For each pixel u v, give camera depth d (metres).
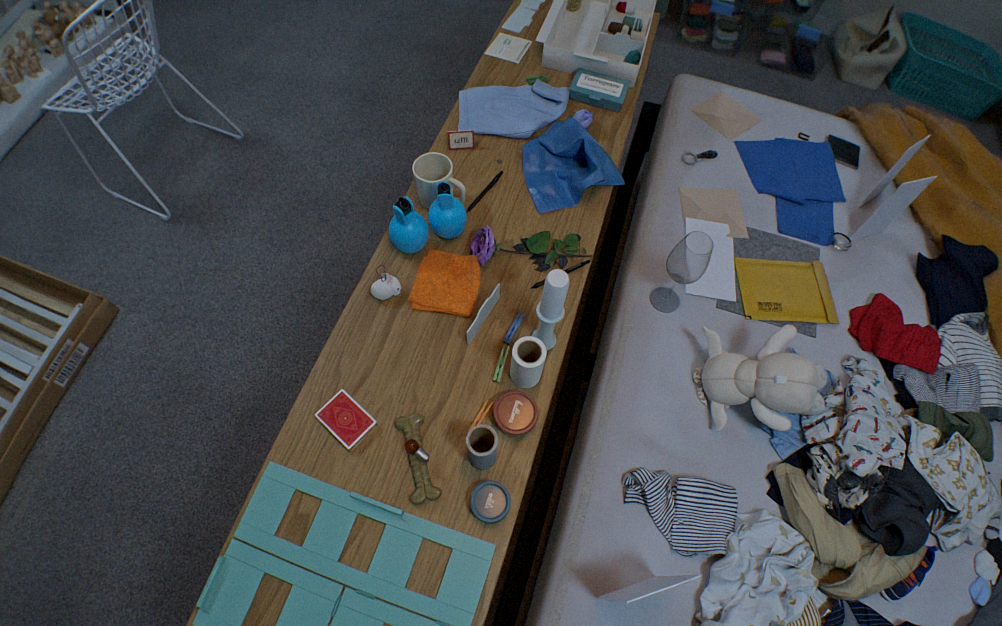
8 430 1.464
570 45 1.404
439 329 0.987
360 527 0.817
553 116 1.254
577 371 1.360
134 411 1.632
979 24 2.349
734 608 0.859
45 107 1.670
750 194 1.379
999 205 1.309
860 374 1.081
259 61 2.482
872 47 2.643
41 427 1.580
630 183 1.675
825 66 2.602
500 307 1.013
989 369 1.089
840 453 0.987
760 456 1.043
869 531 0.926
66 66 2.331
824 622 0.872
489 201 1.139
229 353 1.742
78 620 1.320
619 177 1.167
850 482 0.949
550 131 1.175
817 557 0.897
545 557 1.095
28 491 1.485
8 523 1.430
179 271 1.893
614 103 1.260
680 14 2.759
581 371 1.361
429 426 0.898
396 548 0.798
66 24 2.437
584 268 1.062
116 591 1.370
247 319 1.806
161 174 2.120
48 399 1.587
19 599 1.324
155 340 1.756
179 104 2.331
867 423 0.976
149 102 2.339
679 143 1.462
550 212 1.129
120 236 1.964
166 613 1.353
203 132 2.241
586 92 1.269
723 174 1.411
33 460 1.534
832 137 1.484
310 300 1.848
